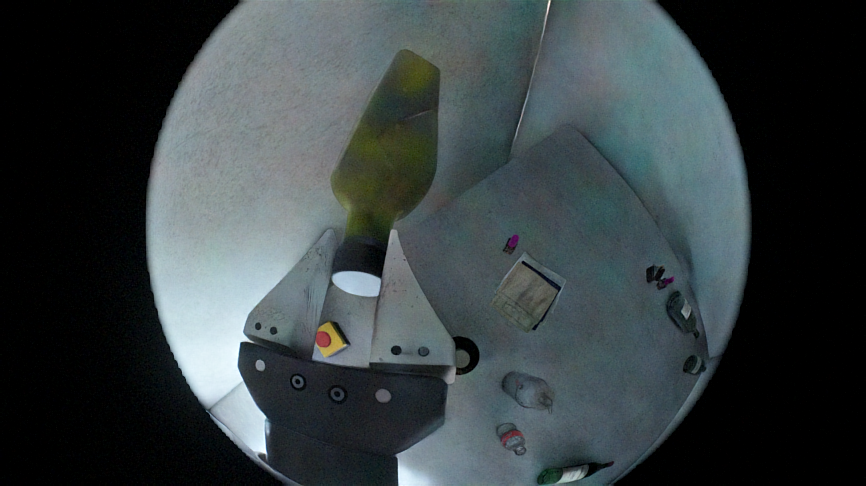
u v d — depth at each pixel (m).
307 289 0.126
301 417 0.066
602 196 0.769
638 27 0.382
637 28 0.389
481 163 1.273
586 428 0.499
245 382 0.071
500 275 0.681
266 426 0.054
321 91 0.440
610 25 0.474
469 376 0.586
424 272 0.684
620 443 0.439
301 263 0.139
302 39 0.310
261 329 0.100
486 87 0.814
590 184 0.784
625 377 0.552
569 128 0.871
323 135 0.534
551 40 0.723
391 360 0.099
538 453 0.481
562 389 0.561
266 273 0.705
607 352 0.591
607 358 0.584
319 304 0.138
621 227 0.730
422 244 0.711
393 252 0.150
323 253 0.149
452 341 0.109
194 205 0.335
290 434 0.052
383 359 0.099
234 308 0.658
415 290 0.129
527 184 0.778
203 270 0.448
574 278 0.675
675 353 0.550
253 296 0.717
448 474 0.462
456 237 0.718
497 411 0.547
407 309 0.120
